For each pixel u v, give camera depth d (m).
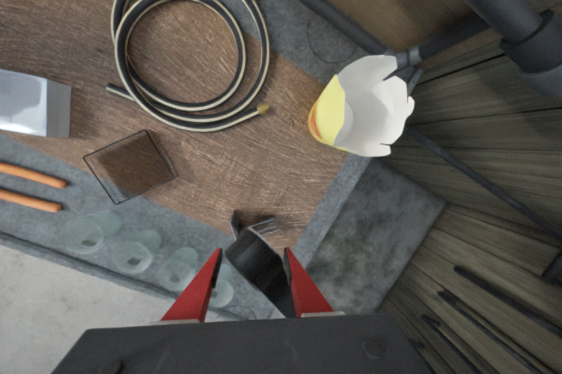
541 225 0.738
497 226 1.113
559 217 0.720
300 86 0.366
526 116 0.387
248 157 0.377
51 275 1.133
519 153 0.502
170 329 0.080
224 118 0.347
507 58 0.306
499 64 0.321
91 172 0.345
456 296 1.117
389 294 1.465
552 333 0.796
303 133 0.383
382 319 0.090
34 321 1.167
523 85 0.333
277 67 0.355
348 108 0.377
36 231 0.350
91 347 0.073
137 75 0.318
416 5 0.281
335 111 0.243
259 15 0.324
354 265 1.399
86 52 0.313
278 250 0.420
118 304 1.217
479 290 1.045
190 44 0.330
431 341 1.121
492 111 0.420
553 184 0.550
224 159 0.371
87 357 0.070
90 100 0.325
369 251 1.395
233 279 0.419
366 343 0.078
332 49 0.363
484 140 0.527
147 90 0.321
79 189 0.348
